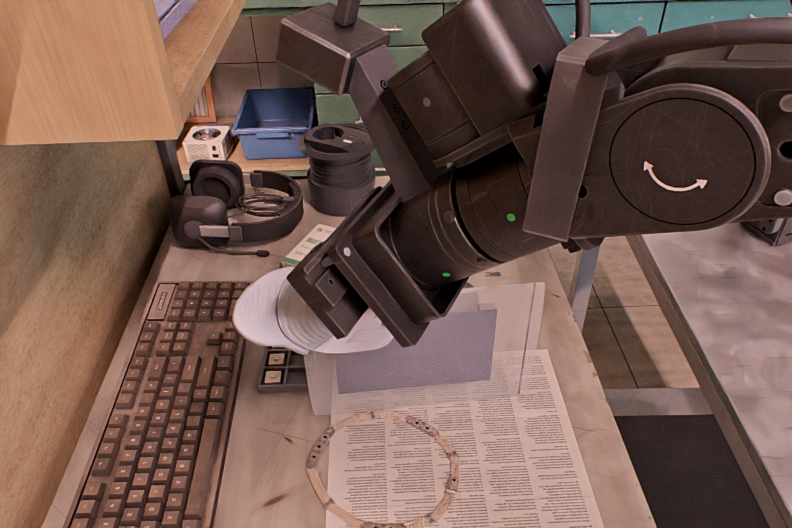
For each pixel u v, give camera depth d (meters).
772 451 0.635
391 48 2.028
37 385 0.665
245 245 0.988
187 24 0.514
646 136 0.225
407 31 1.998
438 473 0.662
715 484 1.185
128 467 0.644
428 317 0.338
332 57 0.306
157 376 0.741
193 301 0.847
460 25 0.257
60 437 0.707
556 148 0.242
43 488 0.668
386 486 0.651
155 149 1.047
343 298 0.350
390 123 0.320
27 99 0.373
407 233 0.334
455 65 0.268
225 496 0.645
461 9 0.254
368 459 0.677
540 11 0.279
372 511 0.629
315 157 0.979
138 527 0.600
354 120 2.172
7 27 0.348
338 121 2.171
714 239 0.921
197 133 2.546
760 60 0.208
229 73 2.754
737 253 0.894
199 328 0.821
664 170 0.228
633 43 0.202
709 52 0.232
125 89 0.372
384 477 0.659
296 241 0.994
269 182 1.069
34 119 0.381
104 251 0.839
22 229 0.648
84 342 0.773
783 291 0.828
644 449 1.248
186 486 0.633
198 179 1.020
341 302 0.349
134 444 0.666
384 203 0.352
